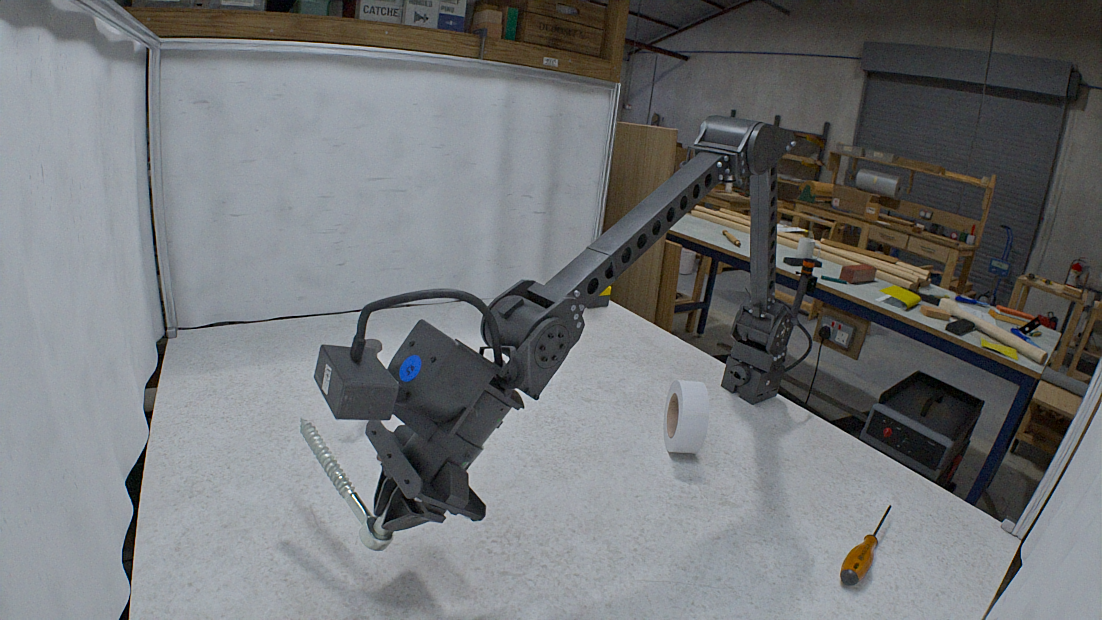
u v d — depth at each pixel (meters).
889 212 6.826
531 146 1.254
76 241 0.432
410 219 1.155
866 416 2.612
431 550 0.540
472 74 1.109
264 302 1.027
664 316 1.874
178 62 0.775
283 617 0.419
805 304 4.528
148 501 0.508
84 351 0.421
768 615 0.490
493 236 1.276
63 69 0.369
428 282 1.225
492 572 0.523
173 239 0.879
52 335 0.352
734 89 9.635
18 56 0.277
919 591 0.514
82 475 0.351
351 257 1.109
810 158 8.230
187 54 0.781
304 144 0.963
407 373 0.411
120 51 0.574
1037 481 2.178
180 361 0.821
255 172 0.933
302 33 1.167
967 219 4.696
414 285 1.216
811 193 5.480
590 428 0.820
